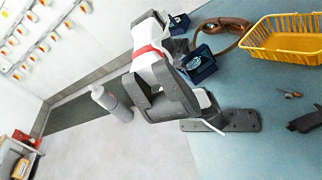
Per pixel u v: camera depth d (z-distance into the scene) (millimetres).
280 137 399
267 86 477
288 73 460
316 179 330
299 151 366
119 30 2440
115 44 2625
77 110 3135
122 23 2354
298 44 480
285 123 407
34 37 2865
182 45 521
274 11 591
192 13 914
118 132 2058
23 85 3971
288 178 356
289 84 445
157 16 422
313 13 436
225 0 793
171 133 1566
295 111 407
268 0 633
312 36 467
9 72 3600
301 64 451
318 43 449
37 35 2821
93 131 2425
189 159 1333
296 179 347
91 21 2432
